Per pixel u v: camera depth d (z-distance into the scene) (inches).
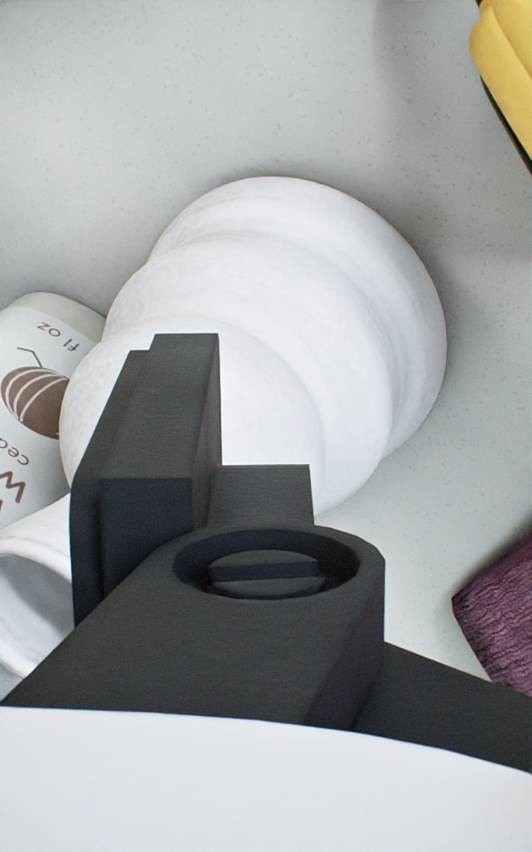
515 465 15.72
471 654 17.51
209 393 3.70
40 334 16.22
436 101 13.80
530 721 2.49
